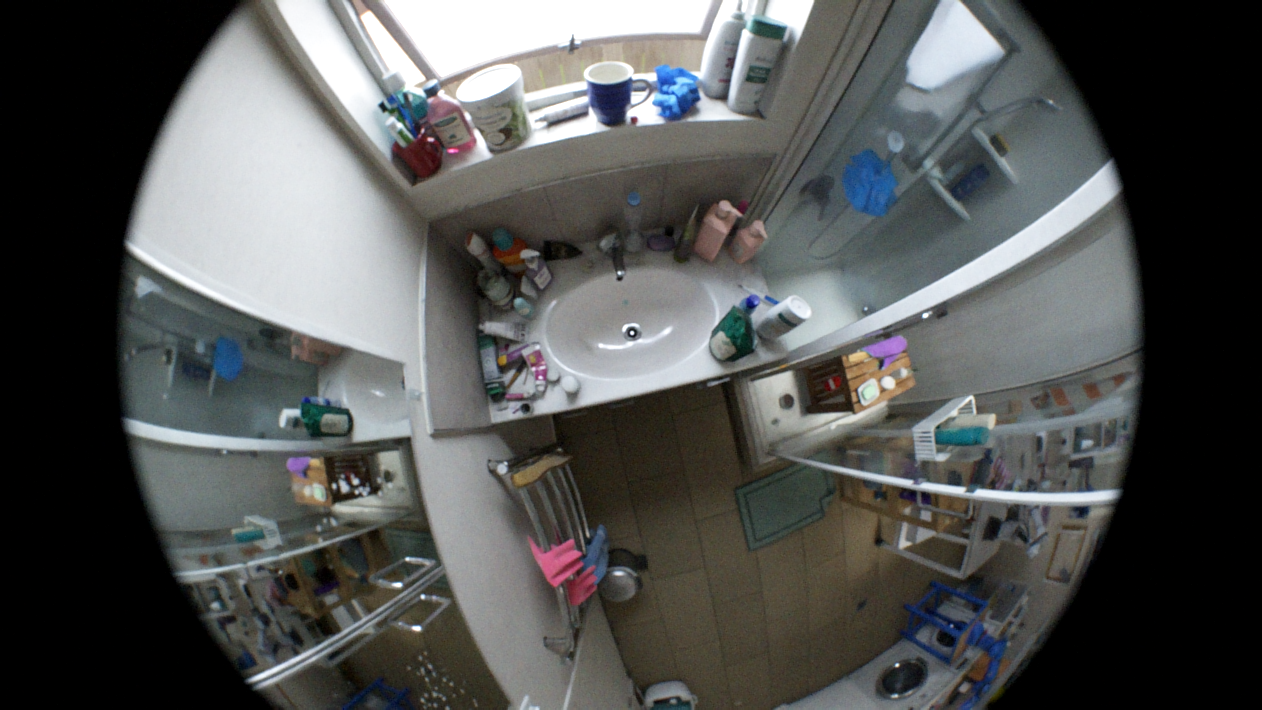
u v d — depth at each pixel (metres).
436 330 0.622
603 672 0.881
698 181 0.753
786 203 0.923
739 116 0.550
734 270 0.921
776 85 0.463
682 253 0.866
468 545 0.511
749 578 1.364
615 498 1.496
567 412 1.067
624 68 0.448
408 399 0.440
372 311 0.419
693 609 1.324
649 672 1.195
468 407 0.698
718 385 1.633
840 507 1.444
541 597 0.725
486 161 0.527
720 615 1.306
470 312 0.827
